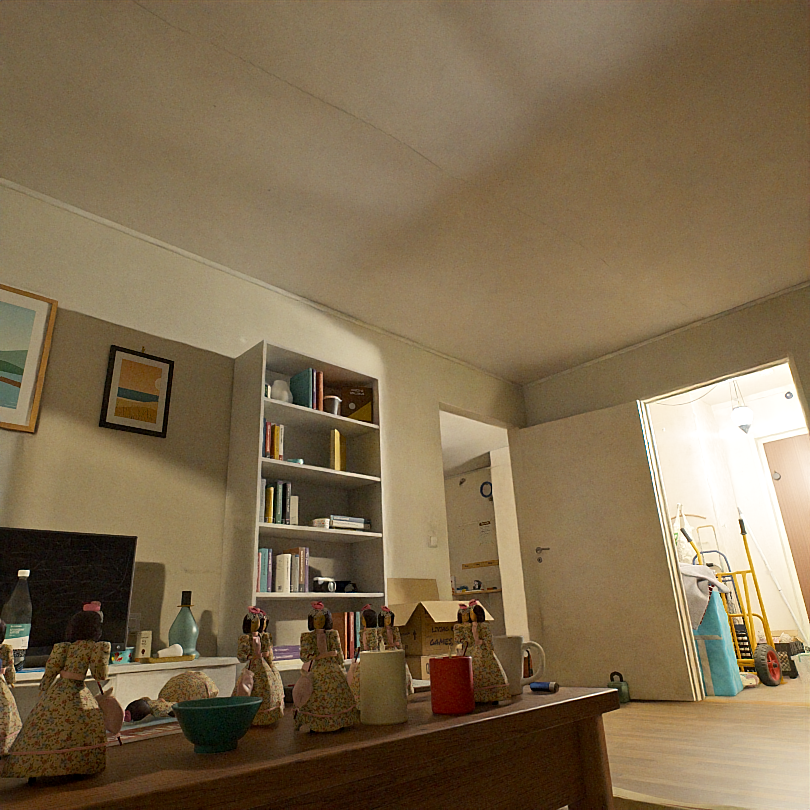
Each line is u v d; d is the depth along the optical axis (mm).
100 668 537
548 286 3706
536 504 4662
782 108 2453
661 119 2485
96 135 2430
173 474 2813
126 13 1956
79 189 2719
